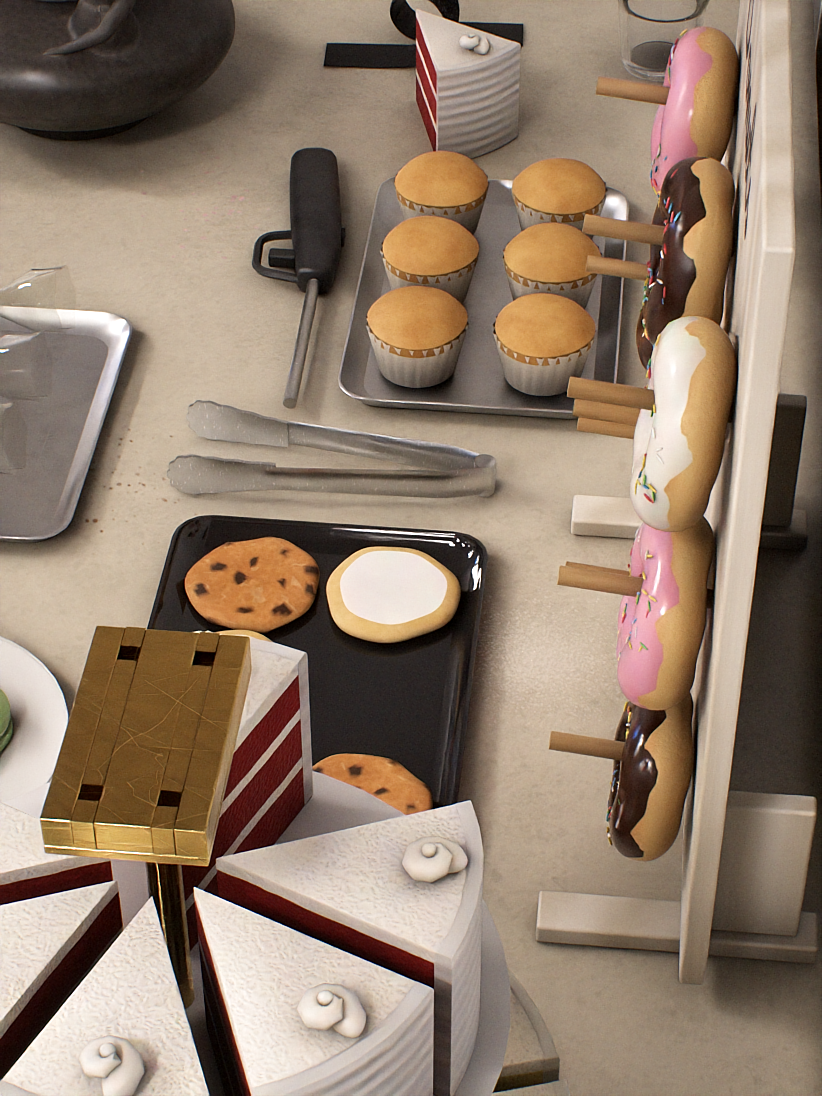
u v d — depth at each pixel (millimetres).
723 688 1009
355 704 1292
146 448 1458
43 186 1670
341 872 779
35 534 1395
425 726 1280
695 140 1144
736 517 947
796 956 1161
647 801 1104
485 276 1587
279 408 1486
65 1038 731
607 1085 1113
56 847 724
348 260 1604
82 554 1386
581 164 1600
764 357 895
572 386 997
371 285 1573
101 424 1456
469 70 1647
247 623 1327
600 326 1545
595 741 1138
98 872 793
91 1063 711
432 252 1524
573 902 1178
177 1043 729
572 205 1572
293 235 1598
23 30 1631
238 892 790
